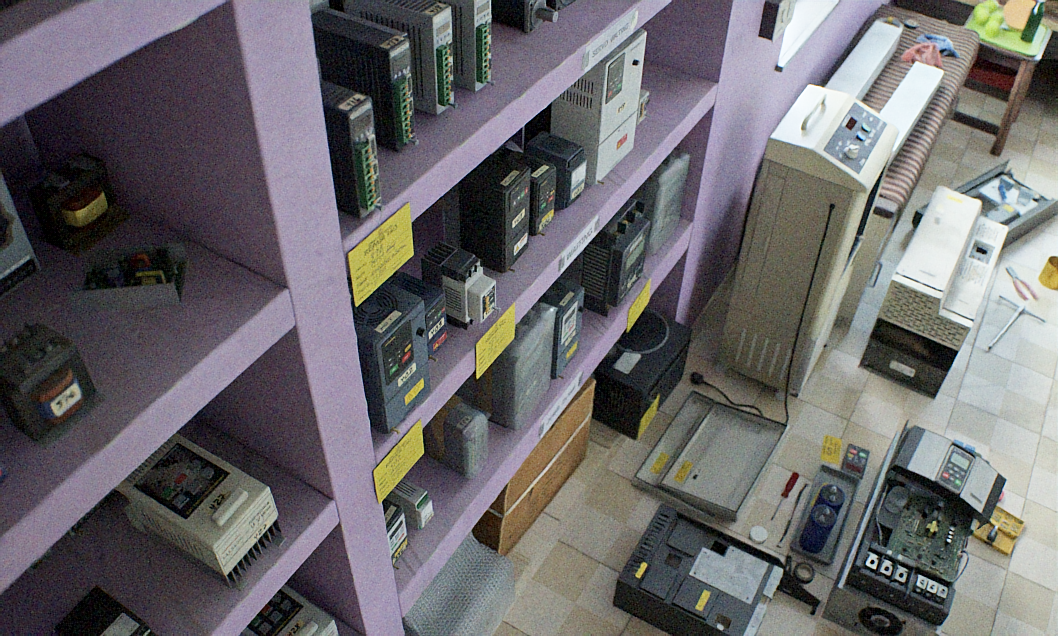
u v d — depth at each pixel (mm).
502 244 1691
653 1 1706
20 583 1243
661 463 2842
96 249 1112
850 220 2463
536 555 2495
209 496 1231
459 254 1577
